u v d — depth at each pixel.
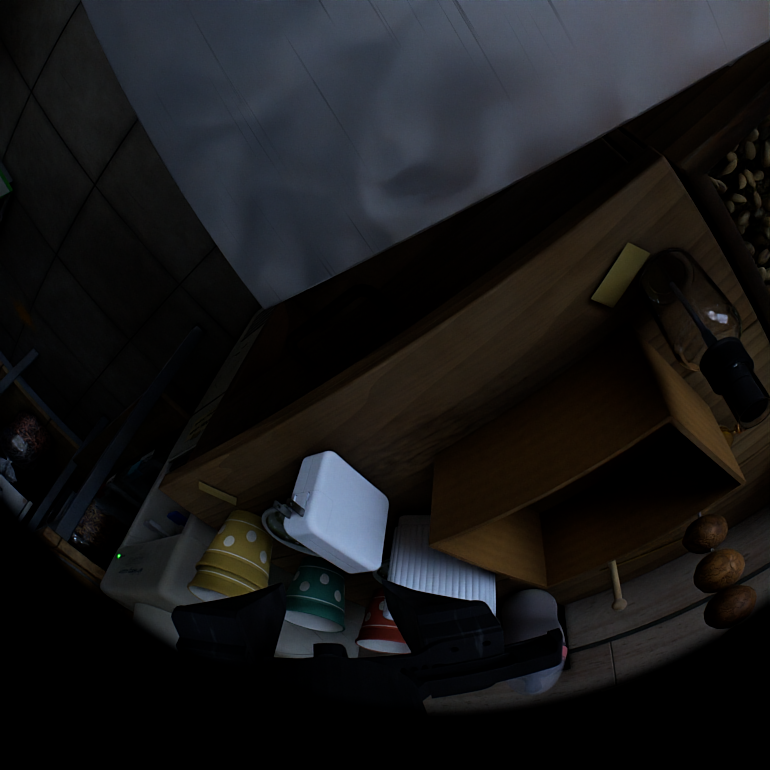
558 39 0.209
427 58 0.214
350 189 0.233
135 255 1.281
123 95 1.137
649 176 0.254
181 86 0.222
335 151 0.228
